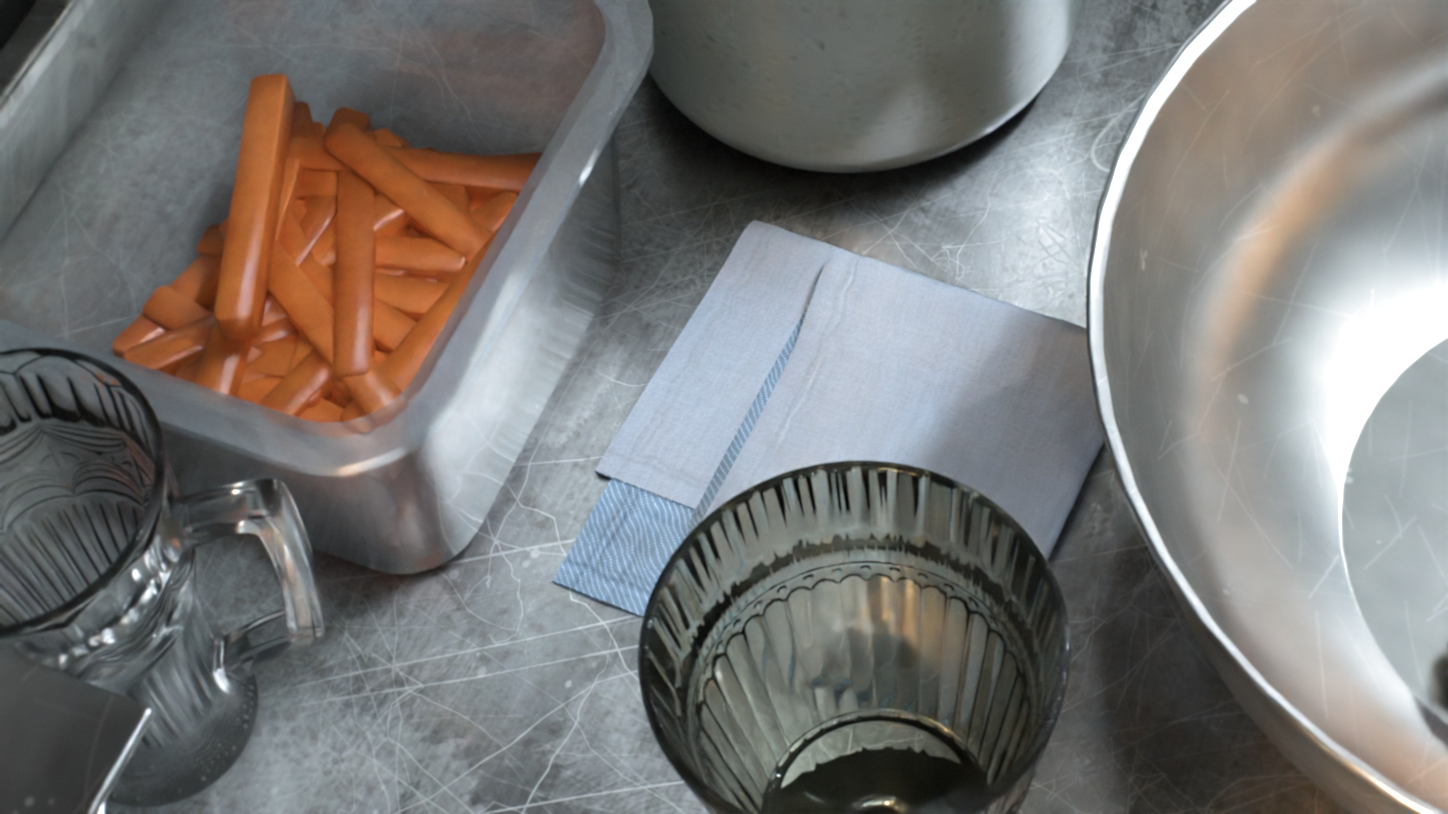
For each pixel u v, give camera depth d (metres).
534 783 0.643
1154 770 0.626
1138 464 0.601
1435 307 0.684
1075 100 0.749
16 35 0.757
